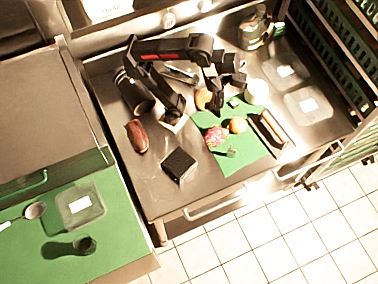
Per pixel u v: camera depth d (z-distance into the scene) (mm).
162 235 1814
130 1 995
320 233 2248
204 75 1123
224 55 1068
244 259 2181
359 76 1592
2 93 1259
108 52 1510
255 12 1485
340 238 2238
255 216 2282
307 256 2194
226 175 1418
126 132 1460
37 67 1288
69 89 1290
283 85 1581
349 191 2354
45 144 1250
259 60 1629
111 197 1378
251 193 2089
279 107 1539
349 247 2219
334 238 2238
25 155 1236
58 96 1281
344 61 1643
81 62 1528
